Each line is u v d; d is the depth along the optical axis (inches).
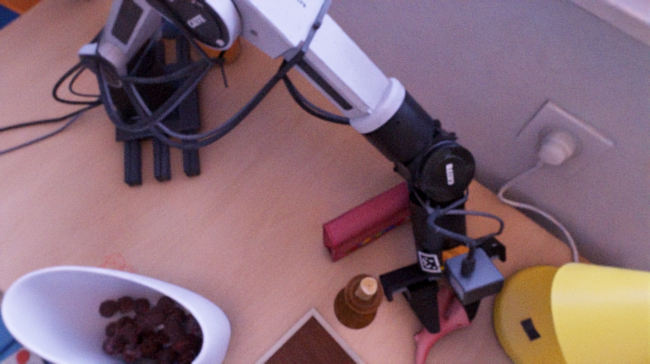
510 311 20.91
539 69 17.23
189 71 14.68
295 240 23.31
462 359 20.92
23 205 24.15
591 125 17.42
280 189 24.48
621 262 22.79
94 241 23.32
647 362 8.79
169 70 26.44
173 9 12.31
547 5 14.92
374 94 14.14
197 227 23.61
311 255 22.99
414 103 14.59
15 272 22.65
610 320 9.38
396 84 14.26
